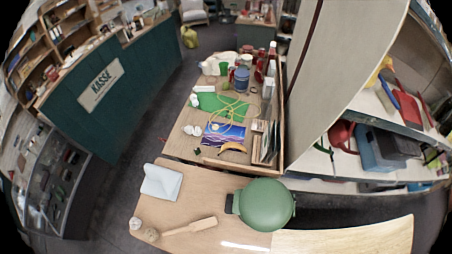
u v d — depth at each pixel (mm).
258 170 665
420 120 415
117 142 1456
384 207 1100
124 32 1207
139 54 1523
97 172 1182
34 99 1010
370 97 494
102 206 1181
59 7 954
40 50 980
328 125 393
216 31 3487
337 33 352
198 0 3329
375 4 162
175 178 654
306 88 621
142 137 1687
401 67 480
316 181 1204
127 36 1369
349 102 300
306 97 610
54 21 966
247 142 815
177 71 2439
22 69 676
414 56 381
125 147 1603
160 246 503
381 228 486
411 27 282
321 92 465
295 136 686
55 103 674
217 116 917
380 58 188
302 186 1187
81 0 1279
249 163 746
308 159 812
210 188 665
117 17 2414
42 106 559
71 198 831
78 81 853
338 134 784
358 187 1130
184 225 566
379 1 146
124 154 1550
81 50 938
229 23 3813
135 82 1586
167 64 2182
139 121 1827
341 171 757
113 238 1010
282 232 564
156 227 551
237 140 822
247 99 1000
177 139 825
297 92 753
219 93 1034
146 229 508
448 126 324
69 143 1155
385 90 456
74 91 836
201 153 778
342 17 310
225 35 3313
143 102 1820
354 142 867
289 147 751
